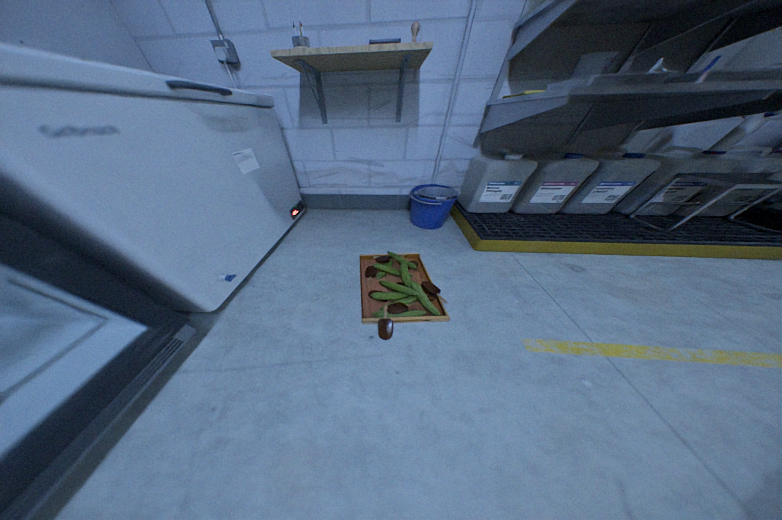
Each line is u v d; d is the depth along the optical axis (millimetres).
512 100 814
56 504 388
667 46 851
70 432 361
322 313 758
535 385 543
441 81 993
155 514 376
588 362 591
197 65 1013
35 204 363
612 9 690
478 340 655
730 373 559
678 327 681
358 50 709
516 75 954
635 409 495
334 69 947
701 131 1067
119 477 416
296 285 889
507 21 832
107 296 400
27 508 341
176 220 566
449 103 994
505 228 1070
